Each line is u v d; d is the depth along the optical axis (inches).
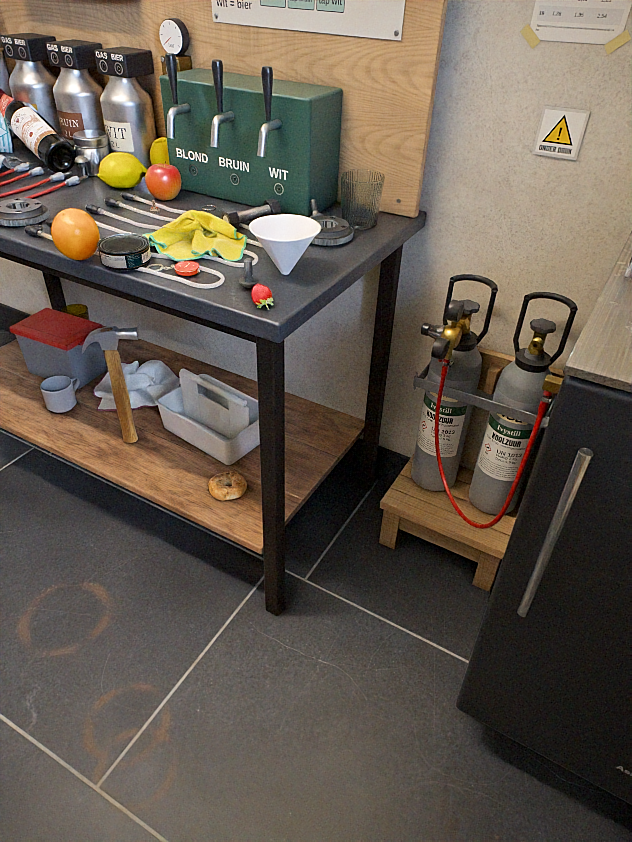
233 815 43.86
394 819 43.92
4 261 87.15
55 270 46.36
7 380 70.41
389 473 69.88
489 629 38.87
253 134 47.79
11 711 49.34
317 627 55.79
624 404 26.66
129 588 58.68
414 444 66.29
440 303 55.80
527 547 33.69
